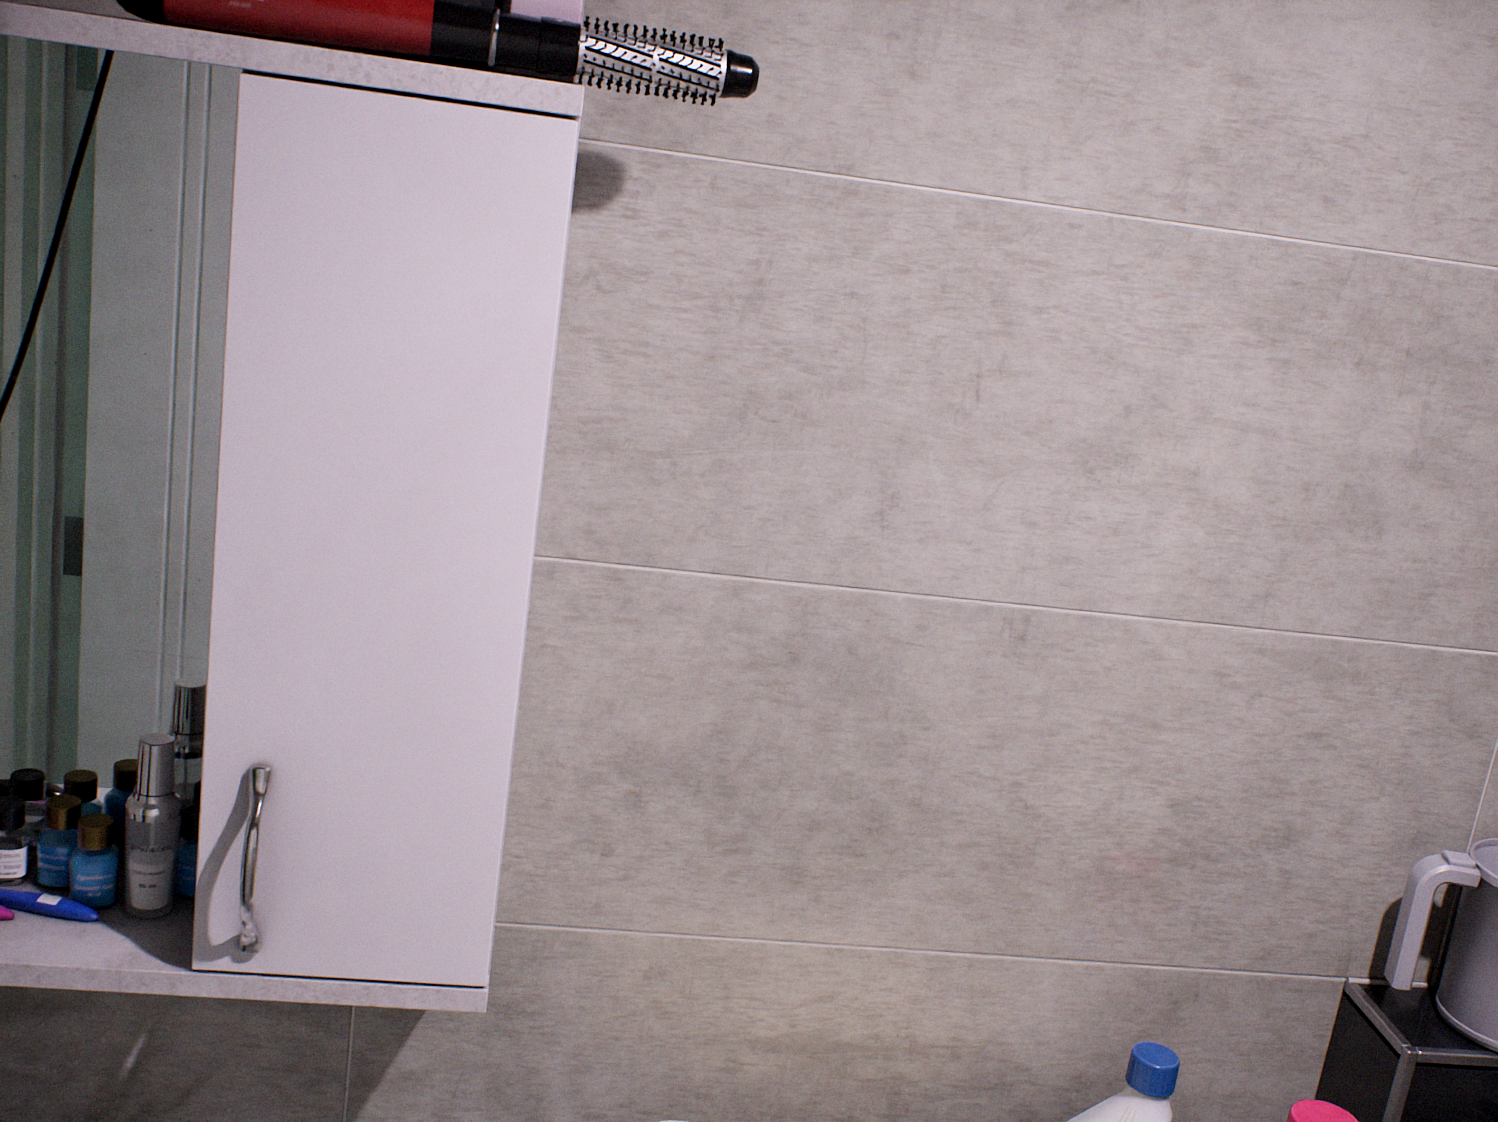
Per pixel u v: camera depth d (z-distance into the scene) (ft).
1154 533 4.248
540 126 3.299
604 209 3.849
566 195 3.343
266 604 3.505
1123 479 4.196
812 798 4.341
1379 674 4.443
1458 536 4.356
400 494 3.474
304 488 3.446
